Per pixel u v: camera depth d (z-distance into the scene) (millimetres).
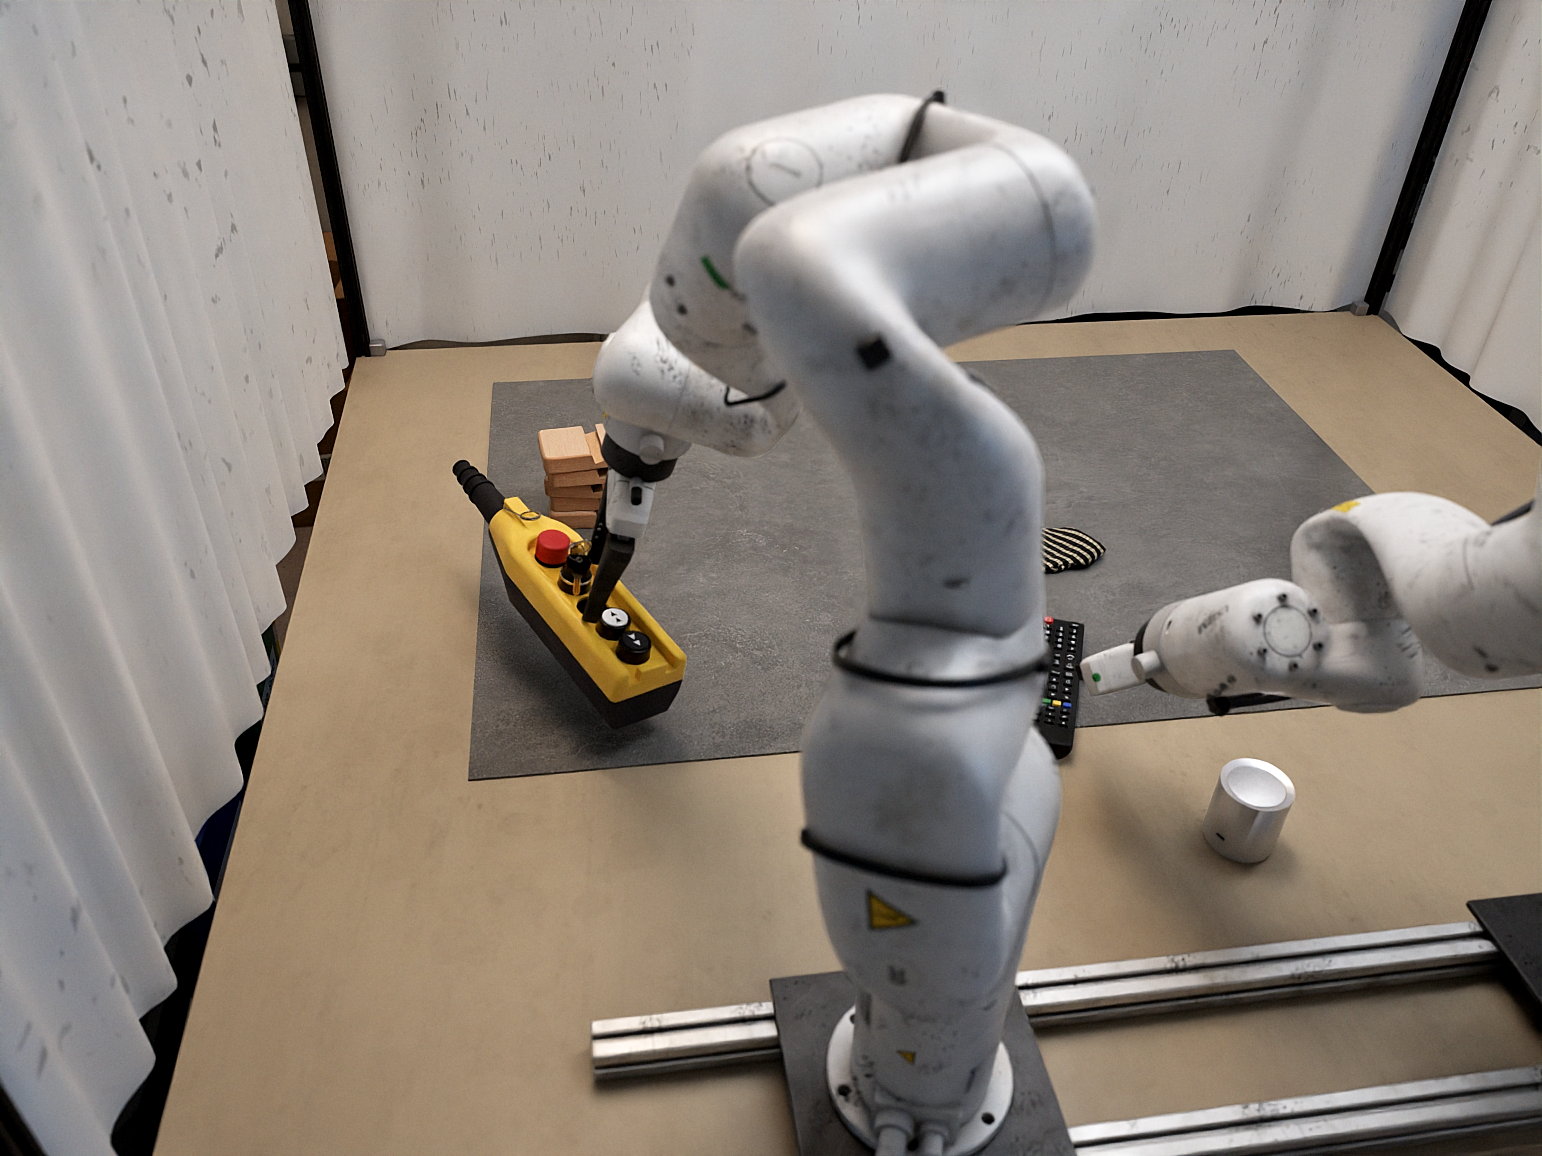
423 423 1594
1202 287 1907
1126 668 969
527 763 1112
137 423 933
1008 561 551
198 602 1042
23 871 714
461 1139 834
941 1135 776
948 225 529
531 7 1538
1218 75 1720
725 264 632
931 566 548
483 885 1005
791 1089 831
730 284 648
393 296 1724
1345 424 1660
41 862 727
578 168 1670
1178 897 1015
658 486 1485
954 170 544
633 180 1679
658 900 998
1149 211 1830
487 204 1670
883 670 540
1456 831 1081
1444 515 752
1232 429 1635
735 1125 847
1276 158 1800
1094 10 1630
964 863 542
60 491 813
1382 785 1123
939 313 539
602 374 857
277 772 1098
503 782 1096
